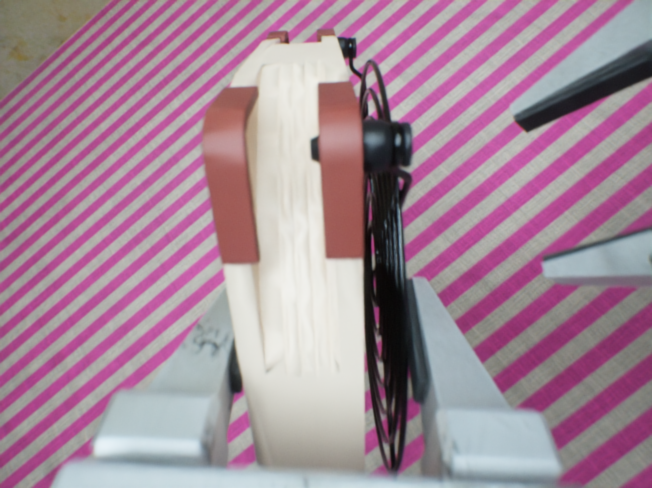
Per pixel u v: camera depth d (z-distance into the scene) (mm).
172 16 526
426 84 401
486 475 77
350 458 109
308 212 96
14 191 525
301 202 96
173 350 404
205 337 99
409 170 383
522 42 385
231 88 91
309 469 110
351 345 93
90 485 64
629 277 95
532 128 127
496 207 353
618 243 97
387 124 79
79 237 475
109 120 510
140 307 427
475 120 378
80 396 420
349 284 87
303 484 65
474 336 332
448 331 104
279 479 65
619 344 303
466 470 76
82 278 458
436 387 90
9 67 559
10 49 546
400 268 100
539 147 356
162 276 430
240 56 477
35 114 552
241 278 86
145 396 83
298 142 100
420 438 324
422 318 107
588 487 287
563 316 318
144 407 82
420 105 397
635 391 293
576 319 315
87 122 520
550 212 340
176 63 503
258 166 98
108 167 490
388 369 136
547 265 107
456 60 399
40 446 418
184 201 446
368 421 338
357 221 80
